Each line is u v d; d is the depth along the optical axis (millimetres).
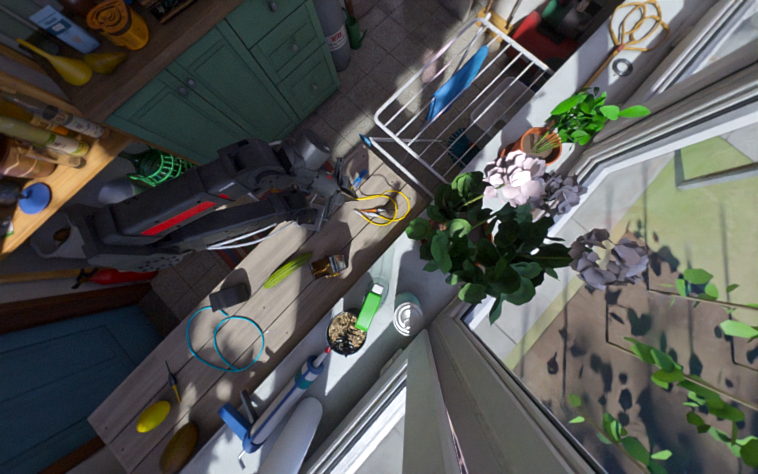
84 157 892
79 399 931
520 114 579
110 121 765
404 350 472
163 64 752
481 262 303
